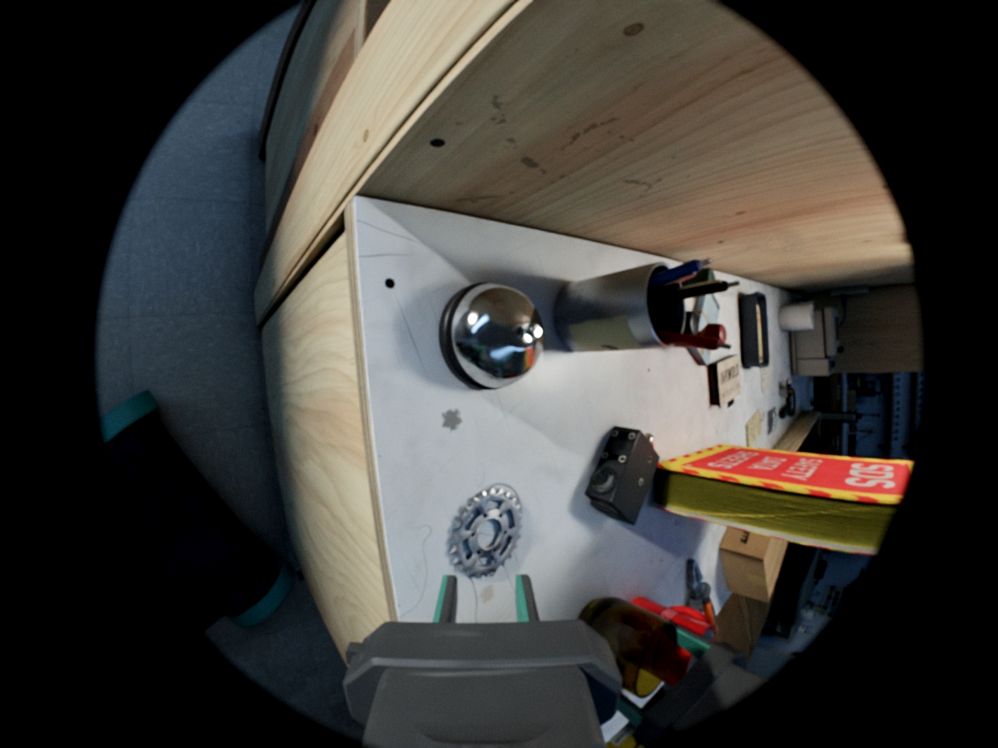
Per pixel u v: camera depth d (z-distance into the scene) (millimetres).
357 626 398
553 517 337
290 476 700
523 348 251
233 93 860
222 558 697
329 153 267
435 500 258
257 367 924
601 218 321
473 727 105
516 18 106
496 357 245
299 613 949
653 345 291
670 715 235
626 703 271
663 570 477
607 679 135
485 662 133
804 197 277
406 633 146
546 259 340
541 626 153
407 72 160
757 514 355
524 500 314
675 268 258
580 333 325
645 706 1972
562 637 147
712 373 575
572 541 353
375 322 234
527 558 314
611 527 396
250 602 707
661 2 98
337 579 449
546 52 123
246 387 905
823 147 189
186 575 657
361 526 319
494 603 289
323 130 280
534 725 106
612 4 100
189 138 797
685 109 161
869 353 1051
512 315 247
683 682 260
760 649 1421
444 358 261
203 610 667
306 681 932
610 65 131
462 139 180
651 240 406
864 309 1053
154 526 613
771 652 1377
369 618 346
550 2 100
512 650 139
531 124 171
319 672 962
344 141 237
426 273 259
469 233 284
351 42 282
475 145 187
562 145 193
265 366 895
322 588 571
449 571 263
